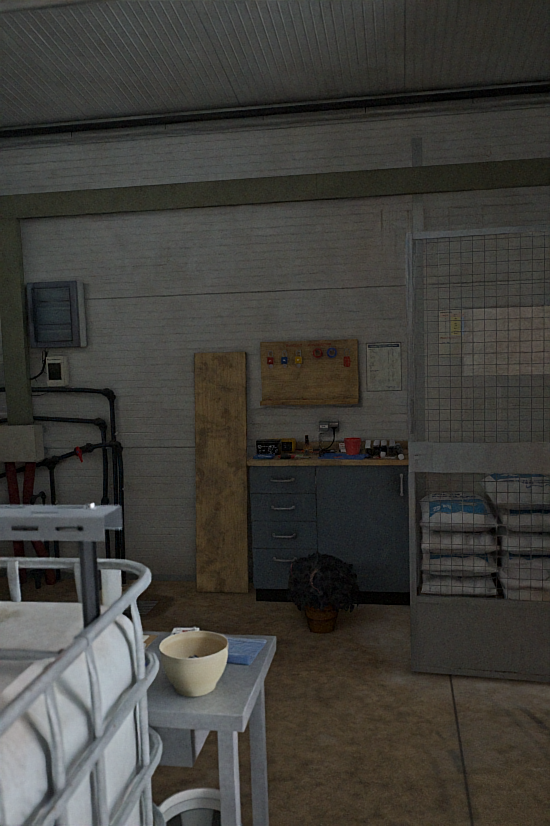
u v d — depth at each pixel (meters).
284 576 4.519
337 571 4.010
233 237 4.763
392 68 4.178
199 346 4.876
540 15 3.676
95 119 4.767
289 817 2.527
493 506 4.534
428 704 3.270
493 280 4.530
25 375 4.957
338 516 4.423
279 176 4.543
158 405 4.966
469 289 4.559
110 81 4.301
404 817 2.508
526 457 3.319
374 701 3.313
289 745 2.976
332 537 4.443
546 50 3.995
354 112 4.552
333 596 3.965
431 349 4.637
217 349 4.859
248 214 4.730
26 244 4.995
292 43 3.913
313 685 3.485
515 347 3.302
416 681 3.491
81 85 4.343
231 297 4.806
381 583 4.425
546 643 3.402
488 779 2.706
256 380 4.839
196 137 4.731
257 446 4.616
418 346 4.645
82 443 5.085
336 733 3.055
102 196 4.738
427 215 4.552
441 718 3.147
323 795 2.643
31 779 1.035
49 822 1.016
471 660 3.497
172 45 3.922
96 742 1.202
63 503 5.156
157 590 4.900
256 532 4.518
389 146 4.545
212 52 3.996
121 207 4.725
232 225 4.754
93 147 4.848
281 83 4.338
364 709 3.244
